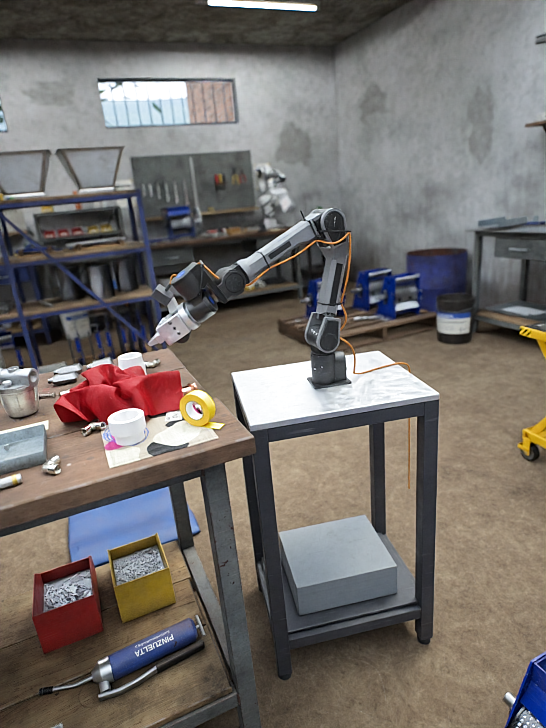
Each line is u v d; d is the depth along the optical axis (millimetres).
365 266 6562
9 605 1418
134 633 1284
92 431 974
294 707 1259
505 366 3353
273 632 1282
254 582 1681
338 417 1110
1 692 1158
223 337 4734
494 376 3205
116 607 1374
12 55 4888
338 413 1104
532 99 3912
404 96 5218
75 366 1324
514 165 4185
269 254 1097
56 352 4773
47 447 925
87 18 4528
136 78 5402
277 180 5683
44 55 4994
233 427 933
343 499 2084
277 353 4097
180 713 1078
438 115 4842
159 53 5407
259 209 6352
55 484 794
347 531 1514
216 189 6030
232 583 1027
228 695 1120
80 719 1078
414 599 1367
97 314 5570
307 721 1223
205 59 5612
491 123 4306
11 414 1064
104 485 801
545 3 3660
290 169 6375
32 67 4980
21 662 1231
